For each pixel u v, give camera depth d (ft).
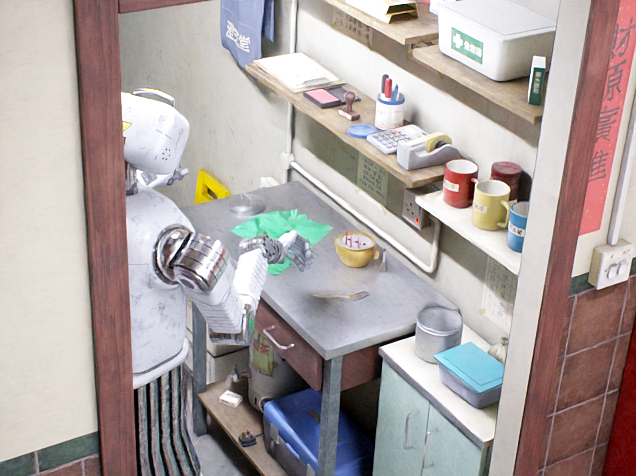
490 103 9.249
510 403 8.407
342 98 10.626
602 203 7.699
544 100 7.822
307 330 9.844
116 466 6.429
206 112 13.853
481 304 9.951
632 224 7.980
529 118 7.626
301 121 11.931
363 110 10.435
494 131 9.285
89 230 5.659
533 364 8.073
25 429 6.039
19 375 5.868
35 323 5.780
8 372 5.825
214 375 13.198
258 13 11.540
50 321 5.821
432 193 9.311
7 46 5.064
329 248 11.045
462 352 9.433
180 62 14.169
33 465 6.172
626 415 8.801
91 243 5.694
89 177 5.522
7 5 4.982
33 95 5.230
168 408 8.506
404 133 9.891
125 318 6.007
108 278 5.839
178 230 7.725
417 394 9.541
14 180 5.369
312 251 9.997
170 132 7.580
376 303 10.251
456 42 8.313
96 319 5.913
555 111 7.299
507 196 8.713
